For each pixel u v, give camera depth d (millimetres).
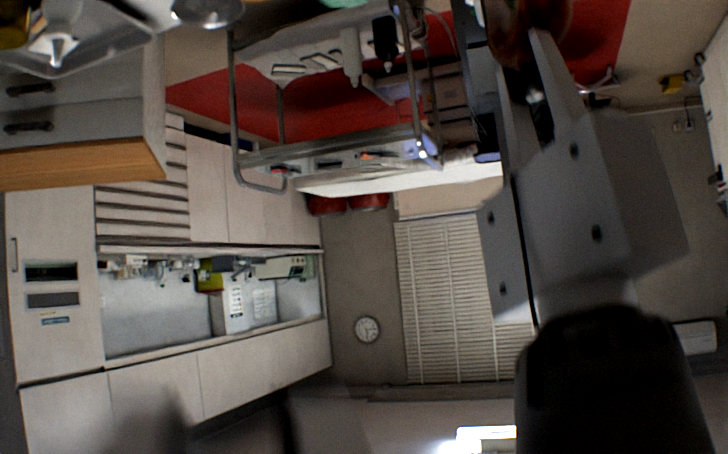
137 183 3309
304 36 2256
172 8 713
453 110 3264
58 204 2700
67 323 2656
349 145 2110
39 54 852
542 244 300
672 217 256
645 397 222
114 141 1566
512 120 364
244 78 3248
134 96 1593
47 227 2613
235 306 4867
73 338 2679
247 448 3977
